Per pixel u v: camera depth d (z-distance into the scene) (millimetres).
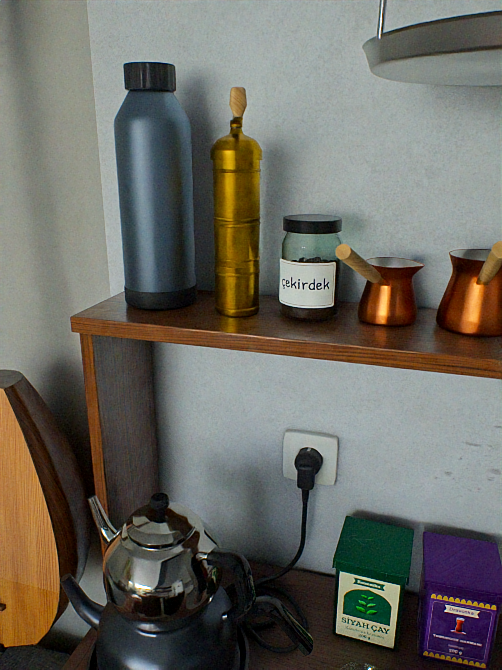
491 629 686
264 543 895
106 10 706
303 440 805
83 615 682
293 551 883
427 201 666
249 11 658
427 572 696
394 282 612
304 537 831
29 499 761
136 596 586
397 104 643
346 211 697
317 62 654
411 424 760
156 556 594
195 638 625
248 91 687
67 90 754
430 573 695
